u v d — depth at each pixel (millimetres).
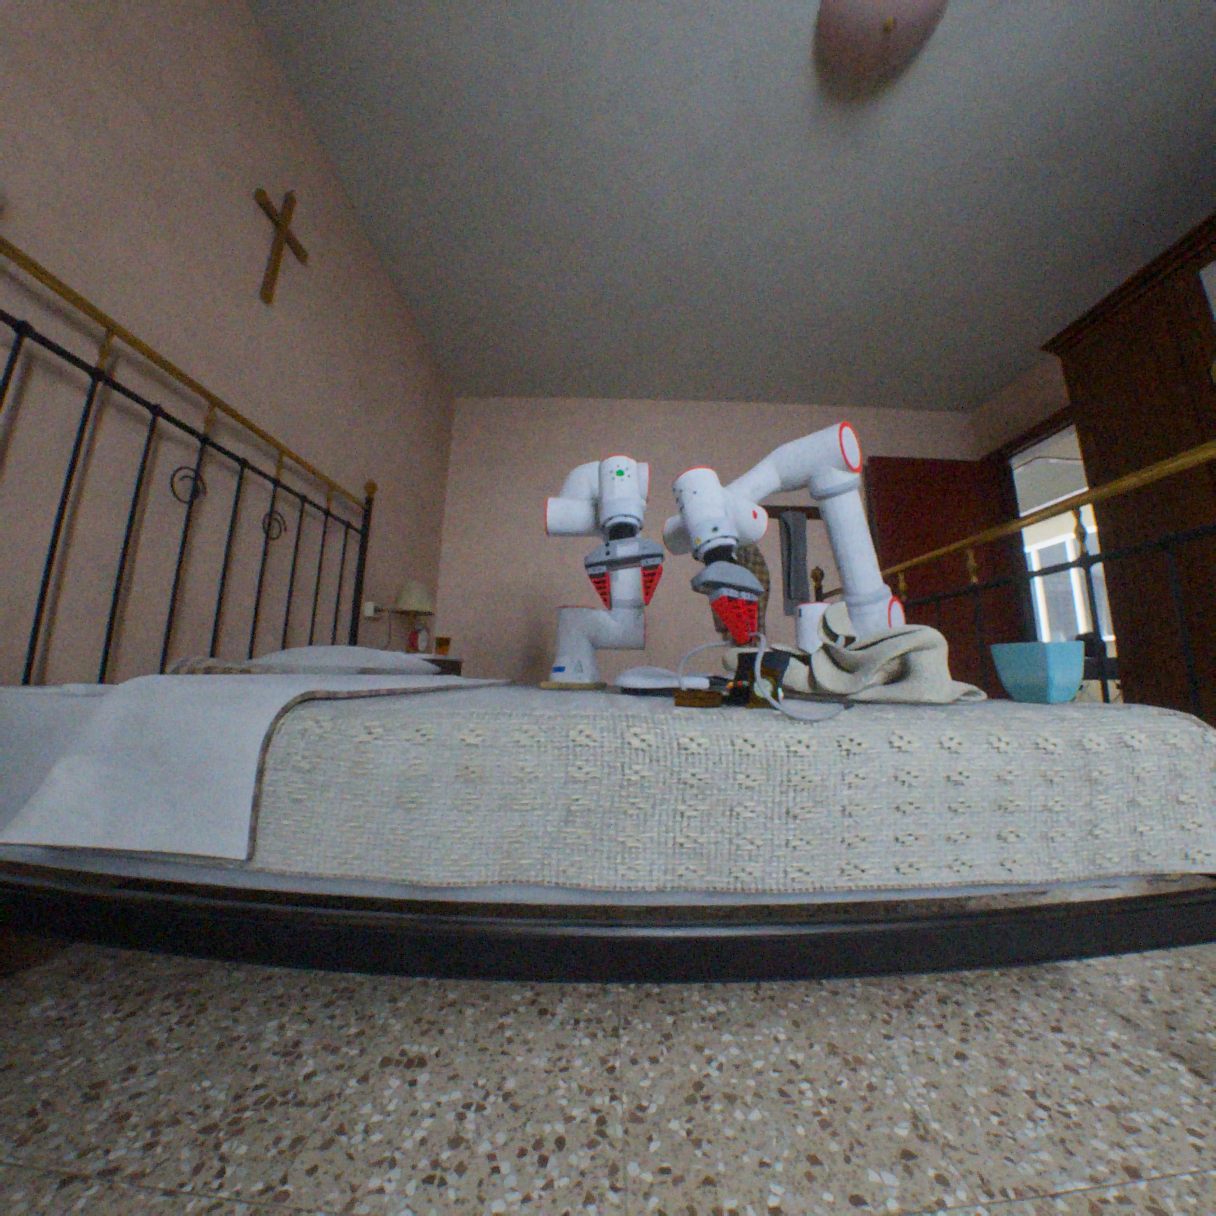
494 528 3052
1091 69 1269
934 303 2289
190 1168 446
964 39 1241
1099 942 425
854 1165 487
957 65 1308
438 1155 498
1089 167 1563
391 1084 596
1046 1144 489
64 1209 385
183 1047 616
